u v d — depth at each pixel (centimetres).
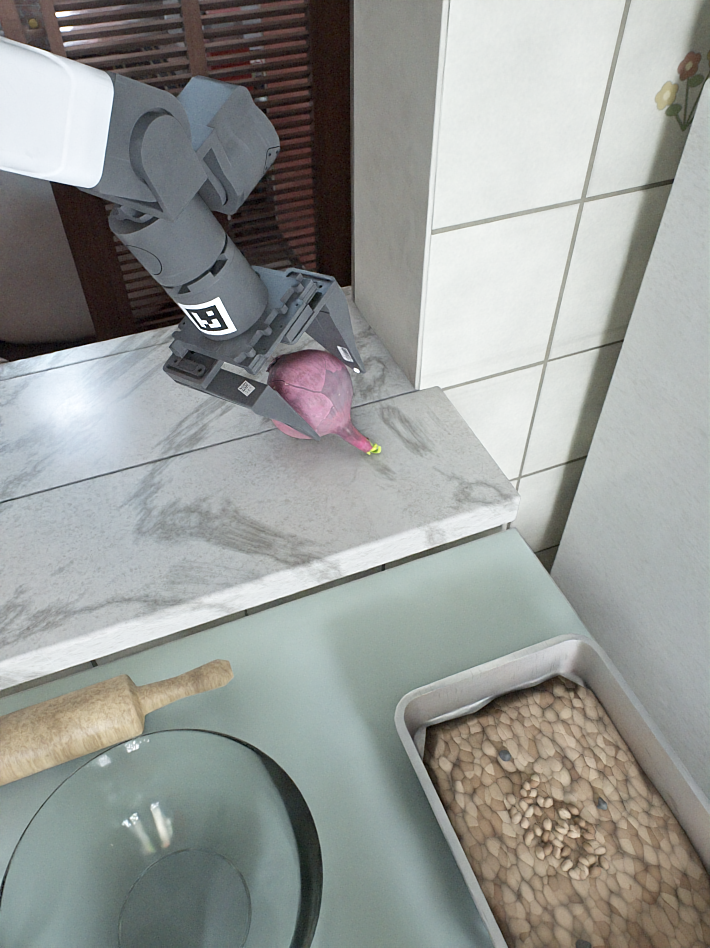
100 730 65.1
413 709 67.6
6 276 209.0
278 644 75.8
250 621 77.6
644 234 65.5
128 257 218.1
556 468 85.5
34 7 140.4
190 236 47.1
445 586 80.6
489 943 58.0
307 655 74.9
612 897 59.3
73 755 65.3
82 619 51.6
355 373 69.7
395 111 56.2
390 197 61.4
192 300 50.4
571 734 68.4
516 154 55.0
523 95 52.0
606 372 76.7
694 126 53.8
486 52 48.9
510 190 57.0
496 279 62.5
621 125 56.8
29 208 197.7
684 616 70.6
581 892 59.5
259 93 167.3
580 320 69.9
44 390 68.0
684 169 55.8
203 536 56.5
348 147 183.0
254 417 65.5
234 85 47.0
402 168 57.8
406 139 55.7
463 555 83.4
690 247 57.3
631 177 60.6
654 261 61.4
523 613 78.3
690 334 59.8
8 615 51.8
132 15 148.8
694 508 65.1
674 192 57.3
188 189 43.6
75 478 60.6
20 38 143.1
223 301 50.9
